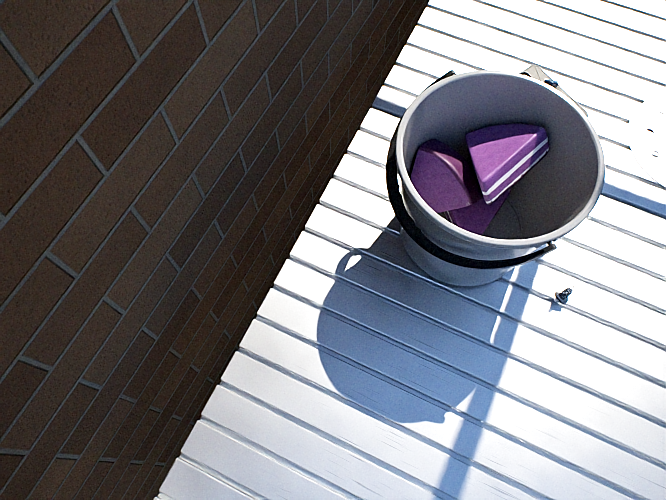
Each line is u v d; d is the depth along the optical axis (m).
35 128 0.475
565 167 0.792
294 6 0.836
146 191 0.680
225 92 0.755
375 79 1.481
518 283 0.900
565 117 0.761
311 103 1.095
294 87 0.977
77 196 0.565
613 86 1.063
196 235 0.869
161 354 0.947
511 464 0.787
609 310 0.879
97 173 0.578
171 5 0.571
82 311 0.665
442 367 0.844
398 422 0.811
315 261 0.917
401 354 0.852
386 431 0.806
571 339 0.860
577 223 0.672
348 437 0.803
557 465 0.786
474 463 0.799
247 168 0.940
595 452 0.793
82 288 0.644
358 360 0.849
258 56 0.799
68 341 0.665
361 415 0.815
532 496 0.771
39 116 0.473
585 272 0.906
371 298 0.890
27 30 0.426
